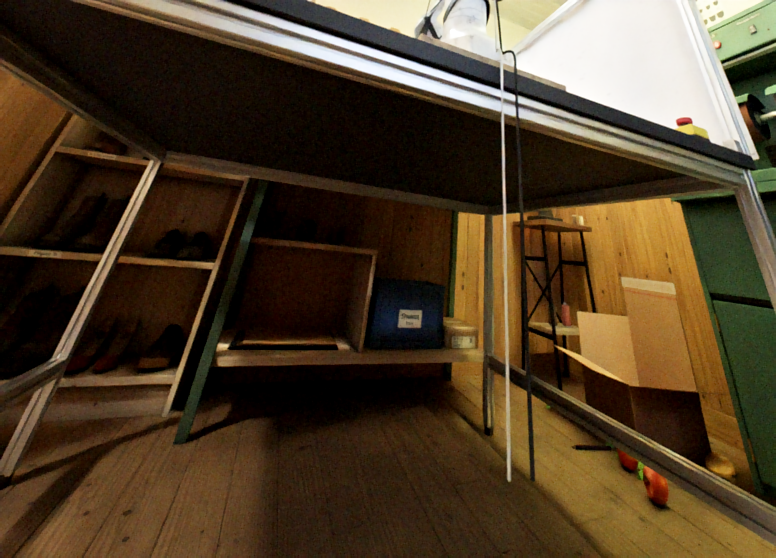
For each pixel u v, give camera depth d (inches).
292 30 16.55
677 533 35.85
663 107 41.81
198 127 36.04
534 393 45.34
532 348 86.41
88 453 38.41
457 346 64.14
